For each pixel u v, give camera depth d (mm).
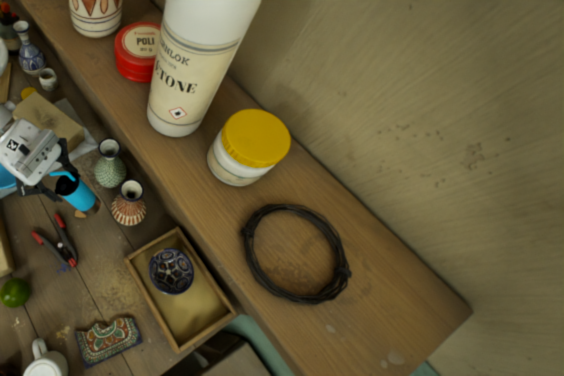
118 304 669
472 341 251
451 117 191
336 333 227
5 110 461
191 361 1337
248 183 272
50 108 835
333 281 240
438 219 228
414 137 215
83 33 371
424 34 183
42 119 819
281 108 307
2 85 953
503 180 184
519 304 209
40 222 758
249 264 251
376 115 230
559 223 172
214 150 270
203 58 204
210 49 196
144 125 316
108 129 865
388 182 247
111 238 736
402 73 203
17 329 652
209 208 273
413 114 209
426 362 301
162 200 744
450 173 206
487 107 175
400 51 198
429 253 246
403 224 254
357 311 233
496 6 154
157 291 649
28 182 492
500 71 164
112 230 745
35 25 1043
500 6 153
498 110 171
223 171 267
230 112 321
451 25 171
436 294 238
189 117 271
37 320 659
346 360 219
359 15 208
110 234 740
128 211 660
